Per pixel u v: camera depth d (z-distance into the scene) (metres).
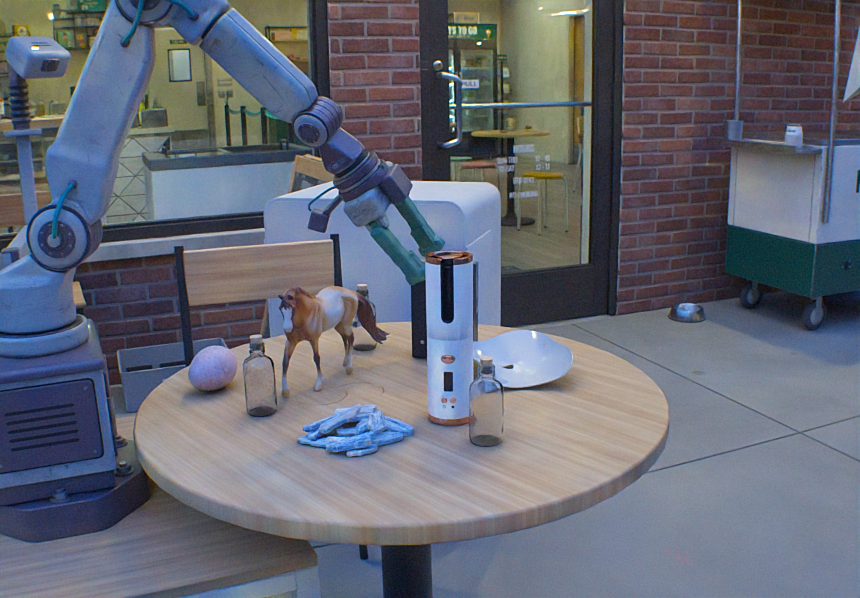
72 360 0.937
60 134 0.926
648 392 1.096
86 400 0.947
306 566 0.931
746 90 4.173
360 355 1.277
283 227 2.070
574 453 0.922
